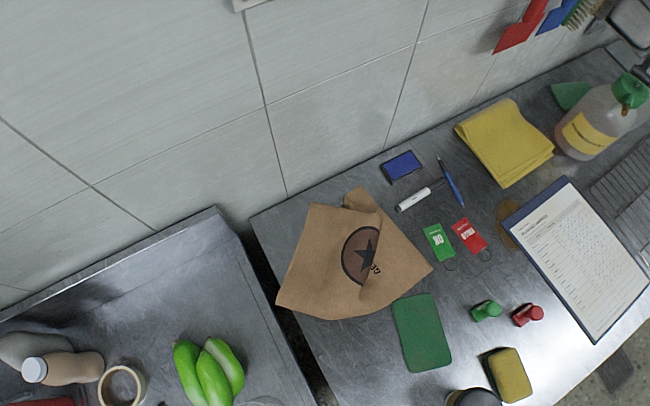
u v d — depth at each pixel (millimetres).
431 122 811
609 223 730
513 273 692
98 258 581
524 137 804
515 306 667
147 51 311
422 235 726
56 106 306
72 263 551
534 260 697
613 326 644
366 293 658
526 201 753
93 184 425
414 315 657
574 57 926
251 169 588
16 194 364
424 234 727
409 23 464
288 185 717
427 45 530
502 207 748
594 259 695
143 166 446
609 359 1393
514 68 779
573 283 676
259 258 1061
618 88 622
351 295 632
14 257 454
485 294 677
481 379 617
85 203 444
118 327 676
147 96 355
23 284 523
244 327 677
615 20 708
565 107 843
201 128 440
